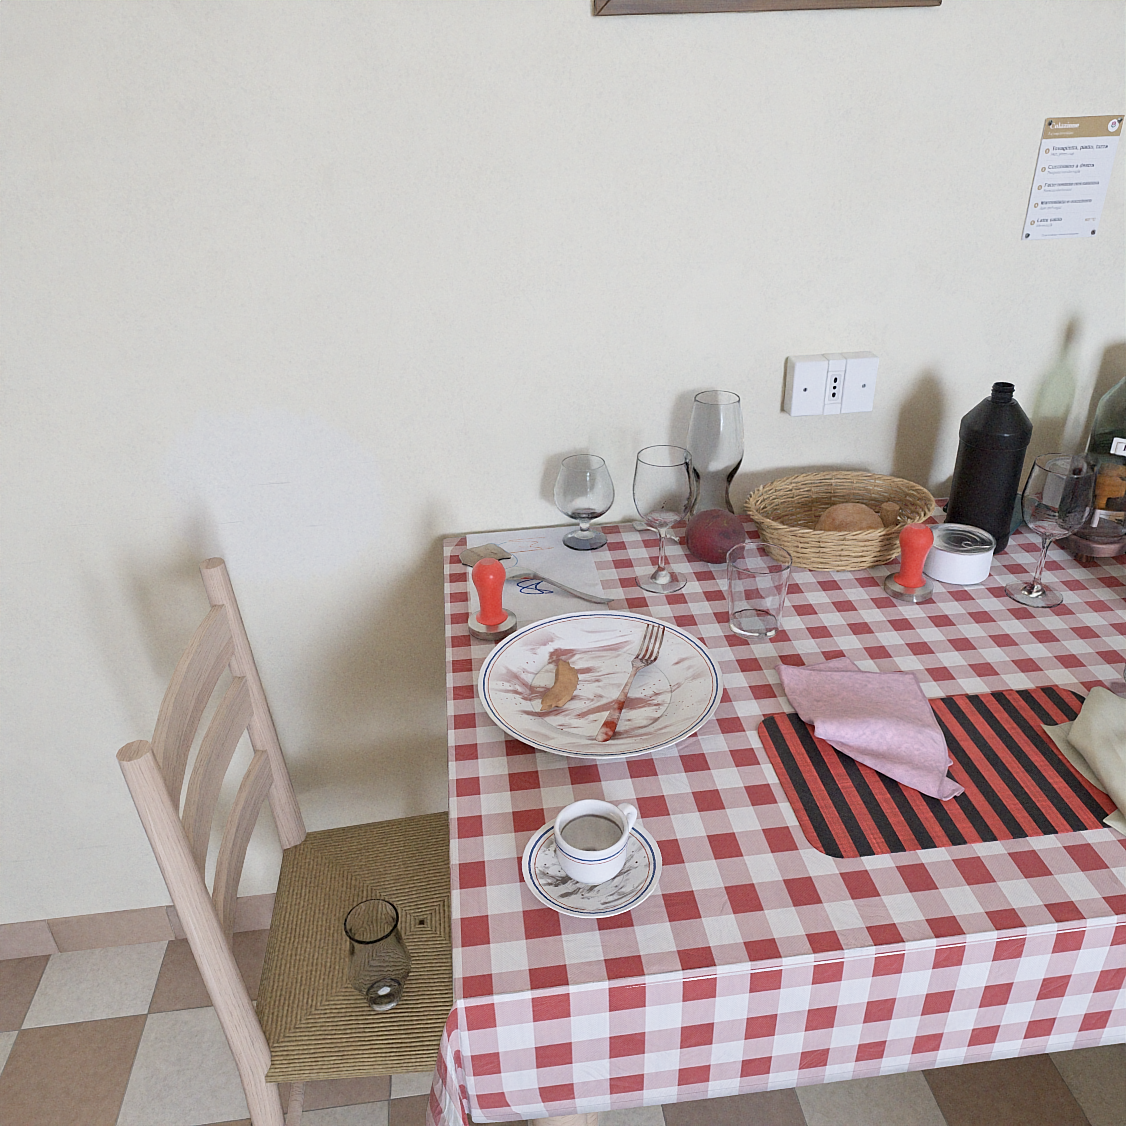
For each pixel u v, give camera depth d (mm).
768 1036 764
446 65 1075
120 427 1229
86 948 1659
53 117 1052
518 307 1218
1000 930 742
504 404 1279
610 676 1037
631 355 1267
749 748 936
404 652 1451
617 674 1040
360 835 1271
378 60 1065
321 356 1217
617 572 1245
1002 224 1244
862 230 1225
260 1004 1057
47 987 1597
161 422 1232
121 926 1644
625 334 1253
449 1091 720
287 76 1061
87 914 1629
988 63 1146
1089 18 1136
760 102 1135
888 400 1347
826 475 1334
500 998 704
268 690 1453
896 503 1309
